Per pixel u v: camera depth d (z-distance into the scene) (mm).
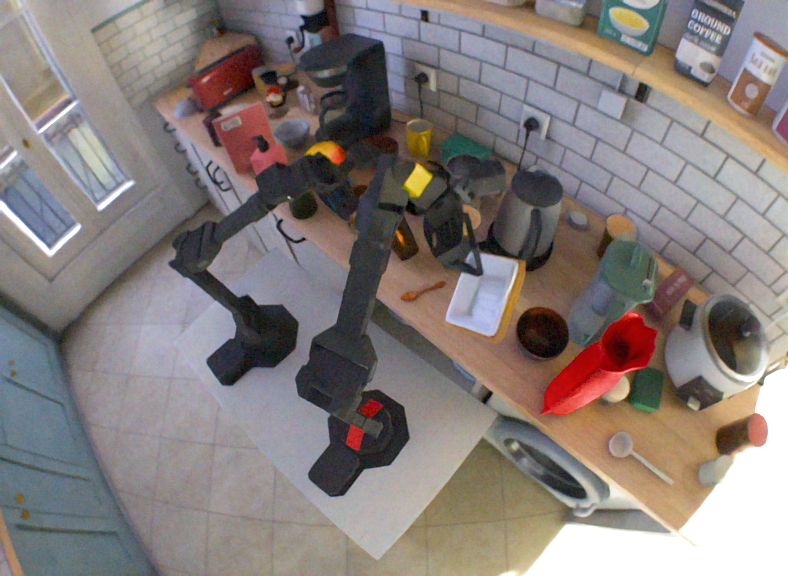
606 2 459
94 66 1311
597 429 660
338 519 779
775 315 628
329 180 630
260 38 1580
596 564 1121
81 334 1929
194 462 1500
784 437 1186
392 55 1111
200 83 1313
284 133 1226
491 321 525
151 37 1458
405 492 807
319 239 982
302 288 1141
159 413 1637
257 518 1359
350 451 863
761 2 293
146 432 1581
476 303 551
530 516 1287
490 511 1321
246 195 1384
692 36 382
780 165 340
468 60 923
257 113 1034
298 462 861
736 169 550
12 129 1133
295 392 964
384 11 982
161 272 2135
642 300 540
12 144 1184
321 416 924
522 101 900
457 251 455
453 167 964
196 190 2322
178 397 1682
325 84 976
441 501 1366
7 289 1487
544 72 784
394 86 1220
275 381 984
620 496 821
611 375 491
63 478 1064
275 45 1539
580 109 784
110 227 1929
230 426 1594
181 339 1075
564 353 758
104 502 1200
